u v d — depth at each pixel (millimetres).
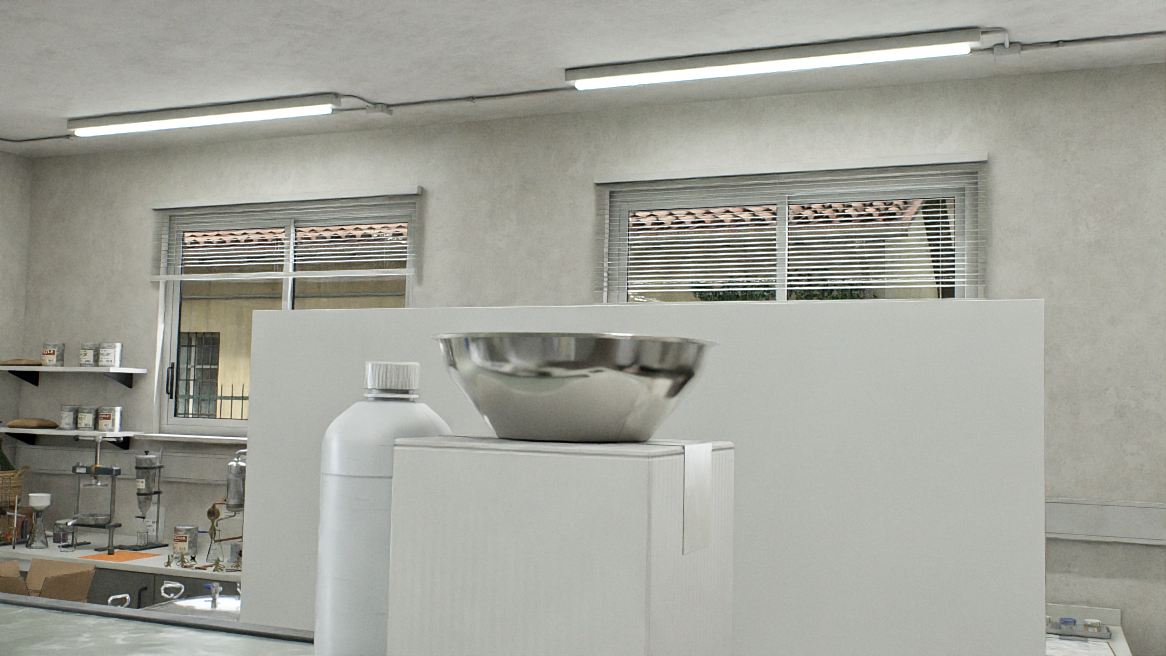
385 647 710
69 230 6268
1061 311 4245
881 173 4543
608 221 5043
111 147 6071
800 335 1665
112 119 5348
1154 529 4032
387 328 1967
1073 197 4257
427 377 1926
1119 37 3878
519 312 1861
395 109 5119
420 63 4398
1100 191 4221
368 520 715
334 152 5603
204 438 5644
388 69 4489
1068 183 4267
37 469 6174
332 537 724
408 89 4777
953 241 4387
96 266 6170
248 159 5811
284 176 5713
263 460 2058
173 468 5803
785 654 1641
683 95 4772
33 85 4852
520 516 595
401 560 624
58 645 872
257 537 2051
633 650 563
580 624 576
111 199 6162
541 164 5147
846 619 1608
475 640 601
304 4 3758
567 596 580
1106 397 4164
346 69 4503
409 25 3947
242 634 927
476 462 609
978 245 4378
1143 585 4073
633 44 4101
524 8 3748
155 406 5952
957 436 1564
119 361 5869
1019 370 1537
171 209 5990
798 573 1641
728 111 4815
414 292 5364
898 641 1577
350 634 712
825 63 4041
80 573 3503
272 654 858
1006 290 4326
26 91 4954
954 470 1562
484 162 5264
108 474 5412
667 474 588
